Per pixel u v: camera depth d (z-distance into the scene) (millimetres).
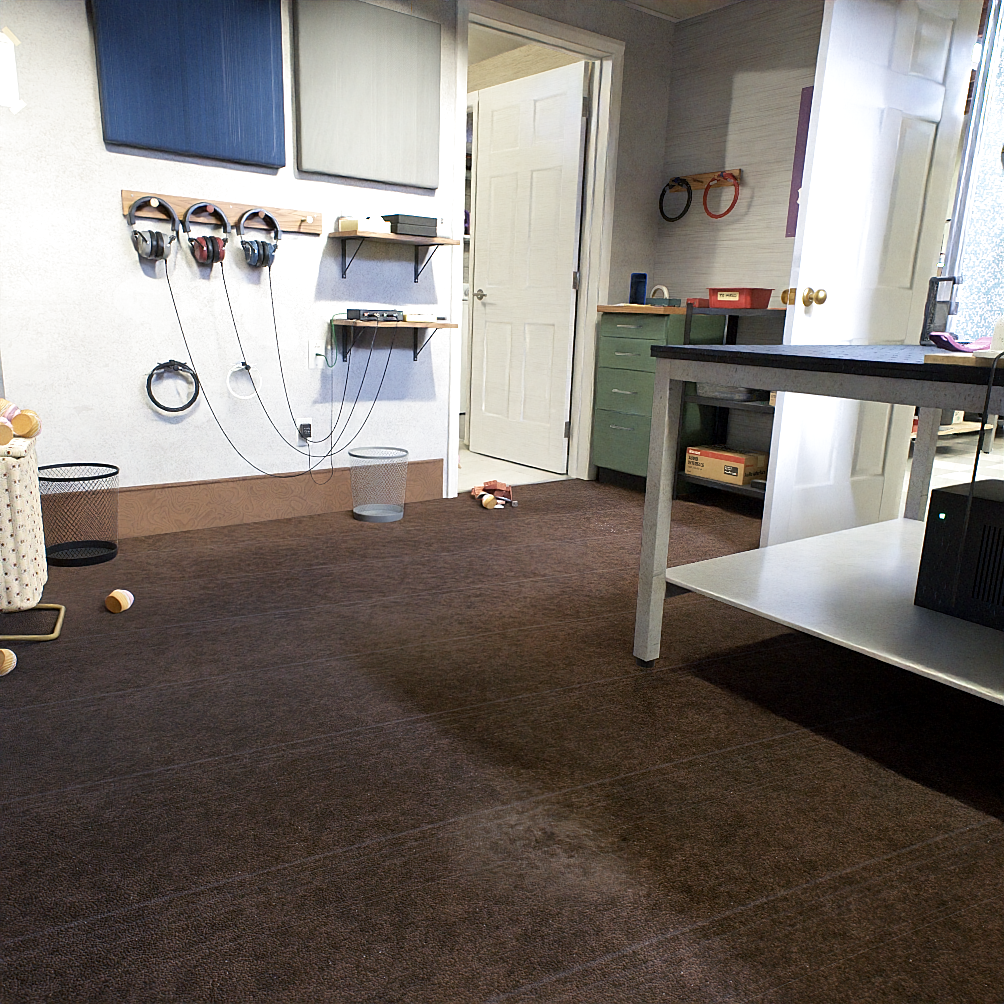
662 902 1280
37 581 2140
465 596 2583
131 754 1637
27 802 1478
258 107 3010
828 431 3161
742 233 3992
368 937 1189
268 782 1555
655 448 1997
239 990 1095
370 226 3164
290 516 3445
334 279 3364
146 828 1414
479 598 2569
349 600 2512
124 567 2746
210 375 3145
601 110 4073
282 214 3170
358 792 1532
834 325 3041
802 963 1176
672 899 1287
